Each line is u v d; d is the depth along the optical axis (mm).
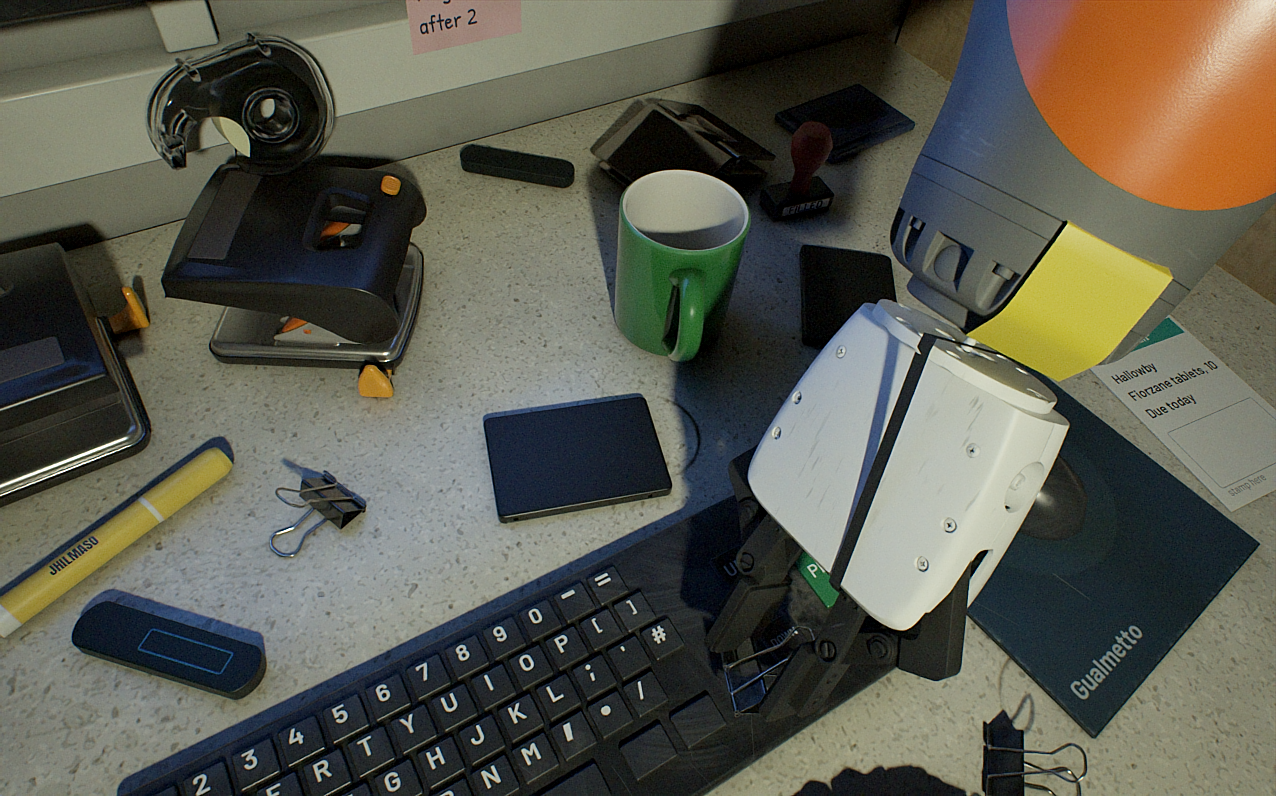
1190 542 498
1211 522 509
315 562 429
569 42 639
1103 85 235
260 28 524
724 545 448
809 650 338
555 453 480
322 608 414
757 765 390
